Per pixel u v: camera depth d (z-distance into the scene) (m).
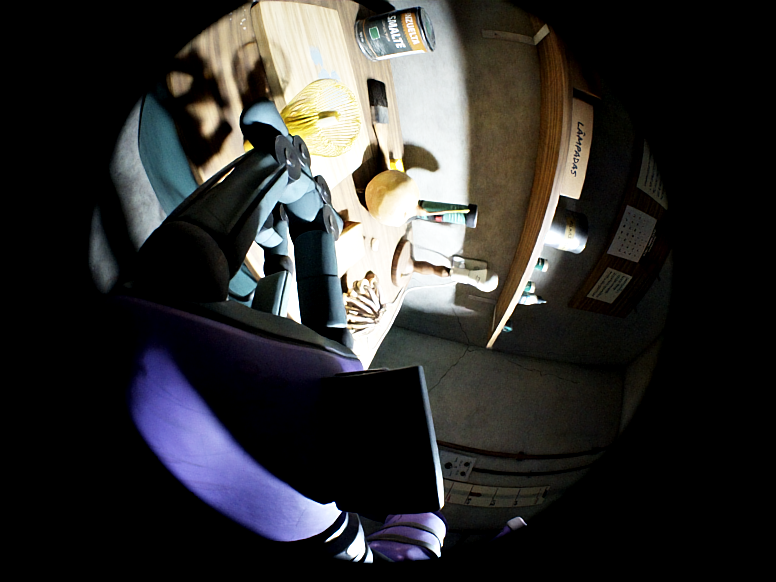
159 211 0.475
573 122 0.174
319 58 0.156
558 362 0.798
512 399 0.755
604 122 0.177
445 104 0.362
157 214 0.469
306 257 0.075
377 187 0.300
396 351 1.099
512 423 0.665
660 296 0.239
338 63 0.185
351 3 0.147
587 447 0.356
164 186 0.267
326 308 0.070
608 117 0.160
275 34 0.093
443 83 0.325
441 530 0.079
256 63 0.110
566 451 0.420
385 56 0.247
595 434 0.382
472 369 0.934
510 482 0.435
